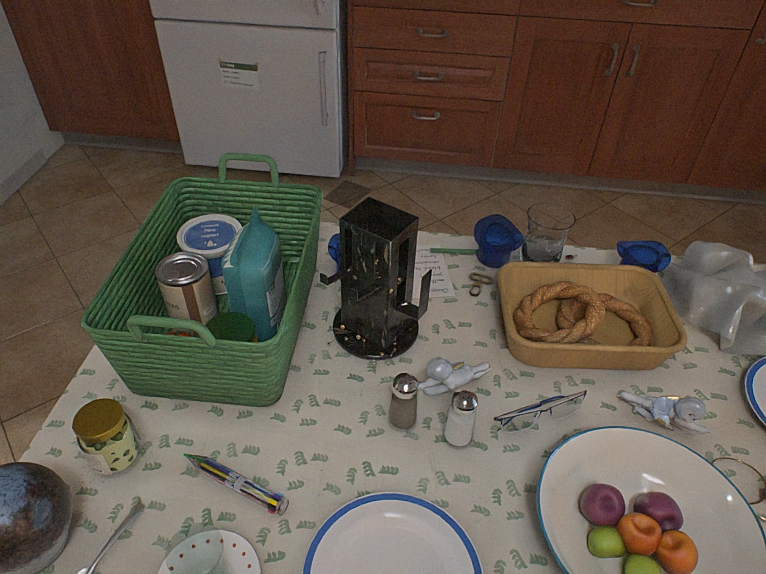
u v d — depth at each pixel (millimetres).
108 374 851
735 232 2388
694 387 849
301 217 988
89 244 2271
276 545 673
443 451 766
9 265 2174
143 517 695
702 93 2207
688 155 2374
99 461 702
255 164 2580
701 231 2390
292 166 2561
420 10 2148
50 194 2518
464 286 1002
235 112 2425
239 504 708
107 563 655
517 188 2605
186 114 2463
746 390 822
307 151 2500
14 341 1899
